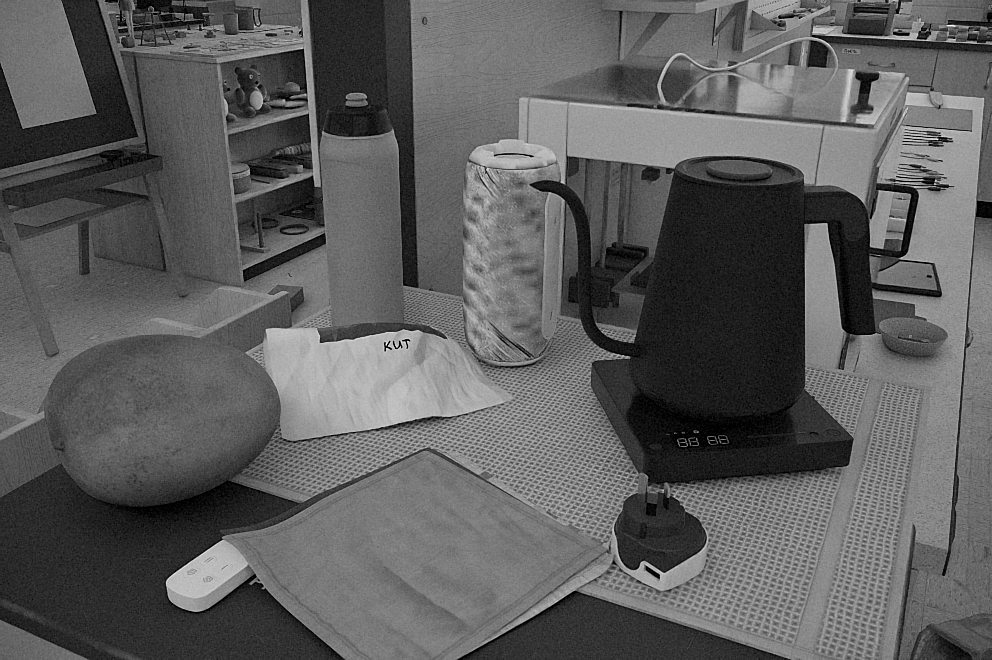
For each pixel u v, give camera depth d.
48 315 3.484
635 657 0.523
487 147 0.820
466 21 1.215
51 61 3.153
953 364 1.393
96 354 0.616
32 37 3.092
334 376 0.752
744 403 0.666
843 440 0.678
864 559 0.602
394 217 0.885
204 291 3.726
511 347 0.834
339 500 0.650
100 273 3.905
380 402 0.752
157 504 0.628
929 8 5.015
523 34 1.375
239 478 0.683
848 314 0.720
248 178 3.759
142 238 3.922
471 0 1.217
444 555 0.596
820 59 5.317
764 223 0.631
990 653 1.811
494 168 0.776
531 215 0.786
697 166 0.680
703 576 0.585
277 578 0.572
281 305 1.191
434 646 0.523
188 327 1.117
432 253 1.249
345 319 0.910
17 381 2.983
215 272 3.804
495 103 1.335
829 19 5.216
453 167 1.257
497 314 0.821
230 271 3.764
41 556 0.601
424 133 1.172
